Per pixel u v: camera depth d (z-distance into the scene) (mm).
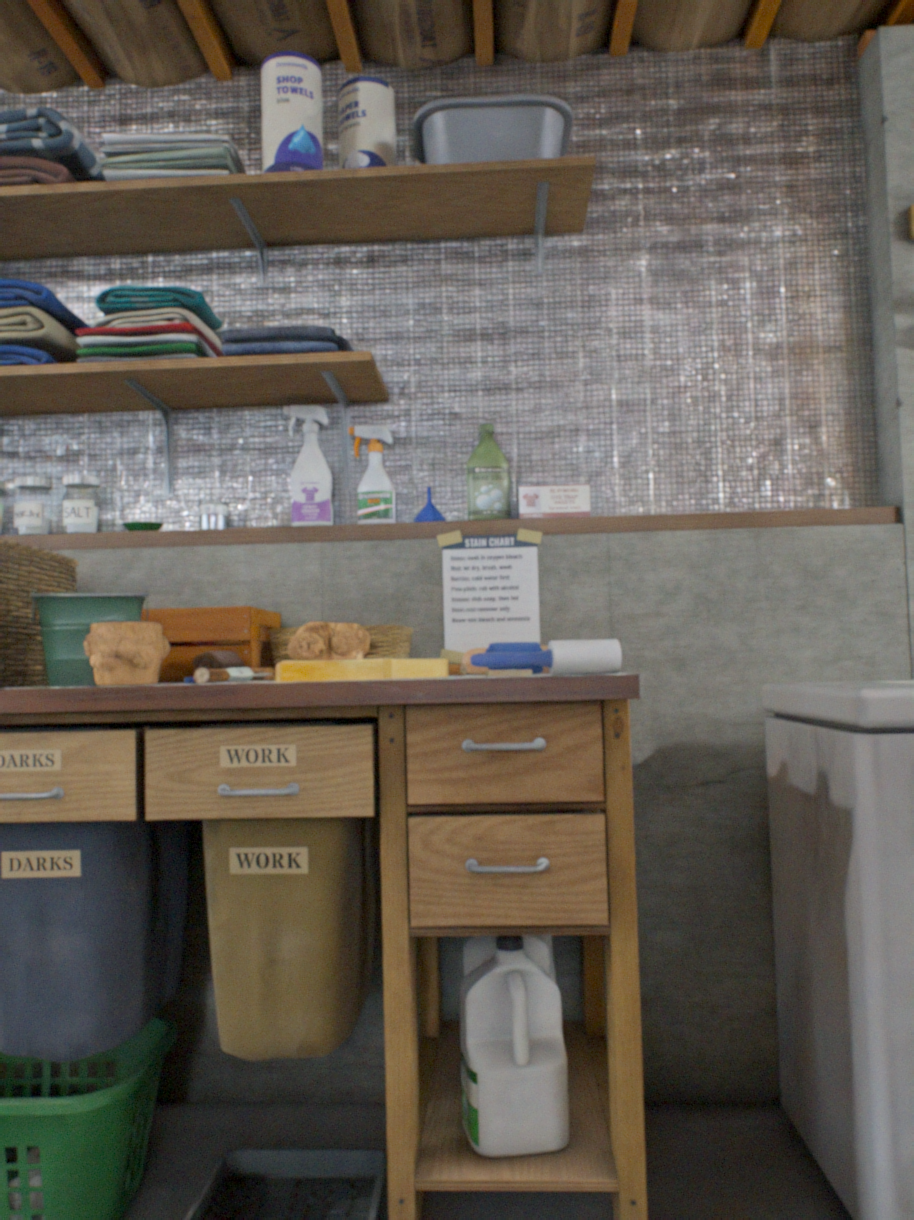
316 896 1427
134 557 2102
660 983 1989
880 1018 1374
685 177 2197
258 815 1386
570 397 2181
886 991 1372
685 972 1988
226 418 2223
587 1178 1353
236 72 2270
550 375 2187
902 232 2047
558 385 2184
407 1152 1365
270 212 2065
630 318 2183
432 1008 1895
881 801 1385
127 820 1506
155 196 1984
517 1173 1371
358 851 1539
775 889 1857
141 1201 1655
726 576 2028
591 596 2042
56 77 2256
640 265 2189
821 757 1565
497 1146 1411
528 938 1669
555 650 1421
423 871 1368
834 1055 1542
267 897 1433
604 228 2197
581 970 1954
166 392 2088
